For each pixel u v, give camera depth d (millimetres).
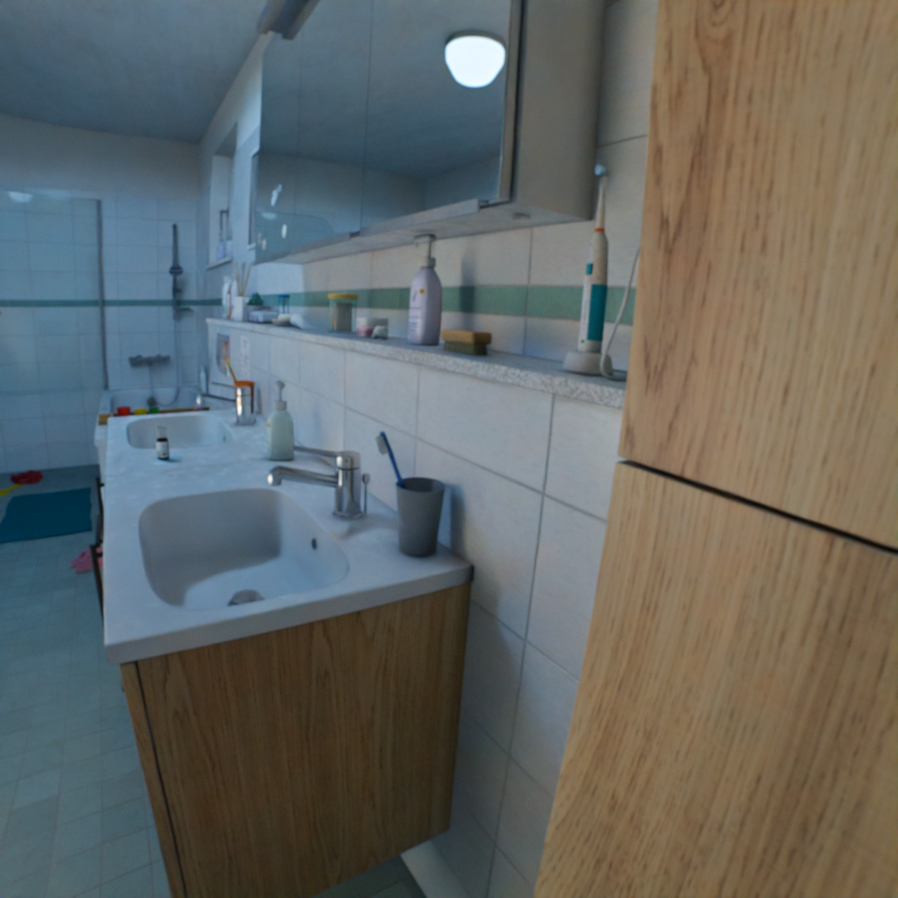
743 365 245
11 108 2918
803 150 206
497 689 742
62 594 2077
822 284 208
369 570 725
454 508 793
